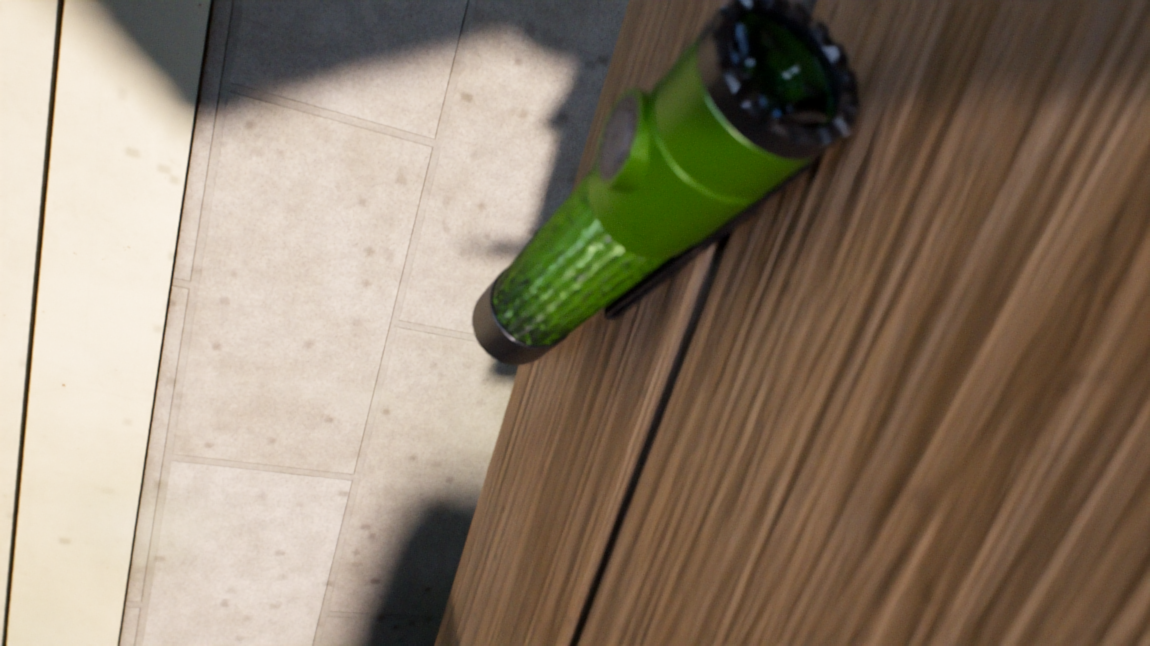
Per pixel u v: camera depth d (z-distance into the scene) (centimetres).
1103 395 7.2
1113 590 6.8
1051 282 7.9
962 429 8.6
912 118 10.3
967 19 9.7
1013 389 8.1
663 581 14.1
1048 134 8.3
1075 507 7.2
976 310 8.7
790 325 12.0
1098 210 7.6
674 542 14.0
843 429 10.4
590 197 13.4
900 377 9.6
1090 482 7.1
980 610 7.9
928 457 8.9
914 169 10.1
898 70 10.7
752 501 12.0
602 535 17.2
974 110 9.3
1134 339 7.0
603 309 19.5
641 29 20.8
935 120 9.9
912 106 10.3
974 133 9.2
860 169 11.1
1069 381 7.5
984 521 8.1
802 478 11.0
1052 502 7.4
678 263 15.5
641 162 11.6
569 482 19.5
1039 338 7.9
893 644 8.9
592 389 19.2
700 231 12.5
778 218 12.8
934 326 9.2
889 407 9.7
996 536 7.9
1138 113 7.4
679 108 10.7
